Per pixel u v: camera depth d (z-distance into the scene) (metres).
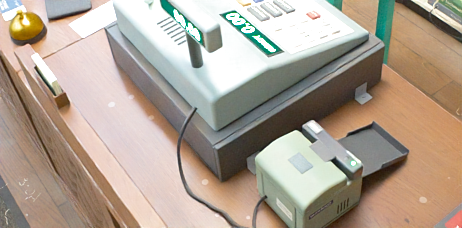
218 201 1.119
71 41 1.436
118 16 1.244
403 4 2.785
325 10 1.228
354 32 1.182
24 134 2.503
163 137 1.226
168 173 1.169
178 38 1.135
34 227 2.214
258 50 1.107
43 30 1.454
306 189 0.980
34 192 2.313
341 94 1.202
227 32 1.133
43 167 2.385
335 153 1.021
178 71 1.097
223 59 1.089
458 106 2.384
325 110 1.202
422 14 2.712
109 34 1.292
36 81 1.182
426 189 1.093
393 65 2.554
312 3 1.243
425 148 1.150
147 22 1.172
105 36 1.436
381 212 1.072
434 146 1.150
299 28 1.159
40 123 1.667
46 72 1.108
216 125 1.080
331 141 1.038
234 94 1.056
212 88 1.047
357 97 1.241
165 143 1.216
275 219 1.084
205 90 1.049
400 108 1.216
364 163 1.096
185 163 1.180
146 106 1.284
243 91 1.065
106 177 1.021
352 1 2.832
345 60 1.174
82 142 1.073
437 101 2.409
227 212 1.102
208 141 1.084
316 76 1.155
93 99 1.311
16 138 2.493
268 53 1.100
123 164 1.193
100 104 1.300
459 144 1.148
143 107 1.283
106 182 1.030
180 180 1.156
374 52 1.183
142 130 1.243
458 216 1.036
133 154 1.206
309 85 1.144
